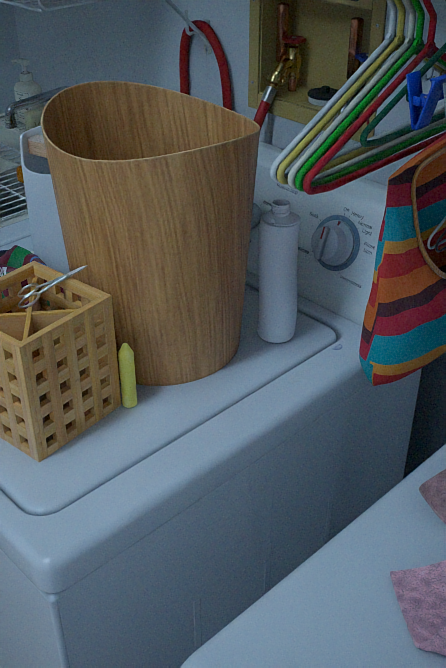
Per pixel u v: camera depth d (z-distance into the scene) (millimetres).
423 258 894
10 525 805
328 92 1437
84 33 1823
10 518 812
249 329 1106
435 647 650
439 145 855
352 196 1117
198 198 855
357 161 899
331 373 1022
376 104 839
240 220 922
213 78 1574
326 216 1146
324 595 710
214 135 1027
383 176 1366
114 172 825
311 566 738
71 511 821
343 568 735
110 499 835
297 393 987
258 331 1085
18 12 1989
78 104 982
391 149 925
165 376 989
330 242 1109
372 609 697
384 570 733
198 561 953
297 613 694
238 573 1037
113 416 948
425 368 1466
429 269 902
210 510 925
